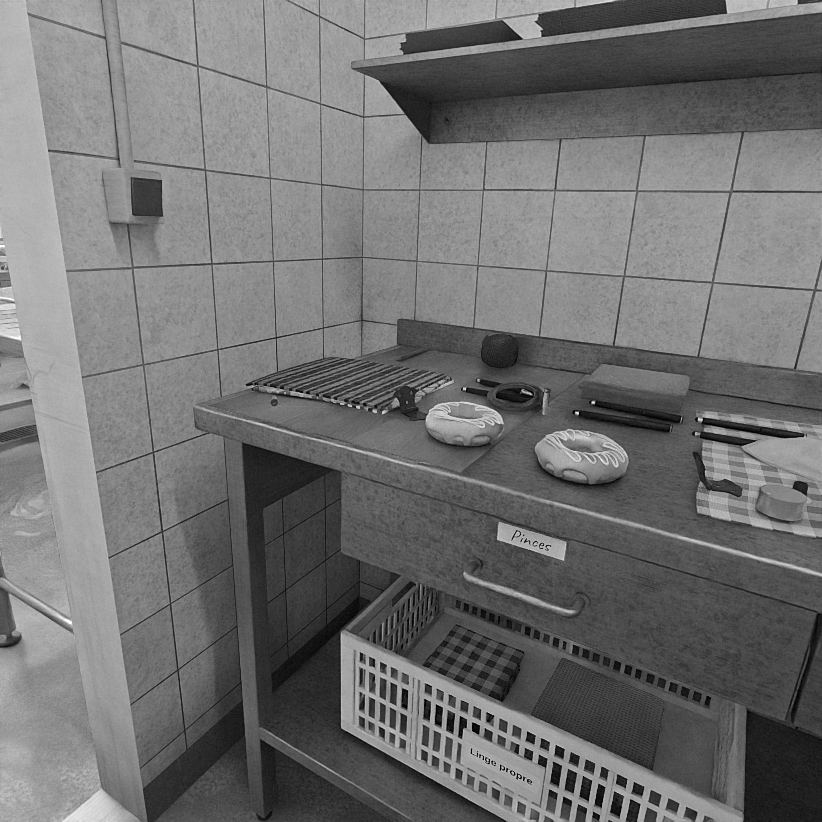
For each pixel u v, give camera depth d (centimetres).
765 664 55.3
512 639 125.6
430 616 129.5
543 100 105.6
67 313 79.6
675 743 101.4
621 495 60.7
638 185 101.7
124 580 94.6
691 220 98.9
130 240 84.4
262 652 99.7
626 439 77.3
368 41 120.7
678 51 78.3
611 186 104.0
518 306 118.6
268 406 84.9
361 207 131.1
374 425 78.7
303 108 109.5
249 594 94.2
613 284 108.1
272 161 105.3
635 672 112.9
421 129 115.2
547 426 81.2
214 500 108.7
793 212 91.5
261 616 97.5
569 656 119.3
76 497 91.5
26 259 81.4
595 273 109.2
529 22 104.1
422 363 115.2
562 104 104.2
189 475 102.3
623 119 99.8
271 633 132.0
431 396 93.1
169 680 107.4
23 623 162.8
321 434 74.6
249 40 95.9
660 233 101.9
